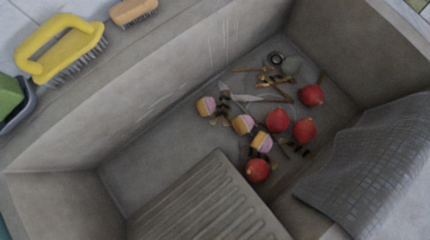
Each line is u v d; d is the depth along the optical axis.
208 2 0.324
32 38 0.211
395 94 0.404
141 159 0.502
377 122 0.365
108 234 0.373
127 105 0.369
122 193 0.478
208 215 0.357
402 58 0.341
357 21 0.372
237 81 0.561
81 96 0.278
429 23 0.320
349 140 0.363
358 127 0.404
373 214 0.214
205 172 0.455
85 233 0.323
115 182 0.485
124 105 0.361
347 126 0.524
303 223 0.284
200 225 0.348
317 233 0.240
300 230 0.274
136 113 0.419
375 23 0.343
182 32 0.308
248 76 0.566
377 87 0.435
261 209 0.316
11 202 0.234
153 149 0.509
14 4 0.196
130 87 0.330
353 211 0.223
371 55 0.396
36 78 0.248
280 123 0.458
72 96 0.278
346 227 0.216
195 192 0.420
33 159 0.286
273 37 0.603
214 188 0.402
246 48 0.543
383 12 0.324
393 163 0.240
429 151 0.234
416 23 0.320
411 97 0.311
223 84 0.553
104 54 0.297
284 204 0.396
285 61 0.527
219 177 0.418
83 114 0.297
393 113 0.333
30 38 0.211
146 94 0.385
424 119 0.258
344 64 0.478
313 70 0.572
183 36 0.317
